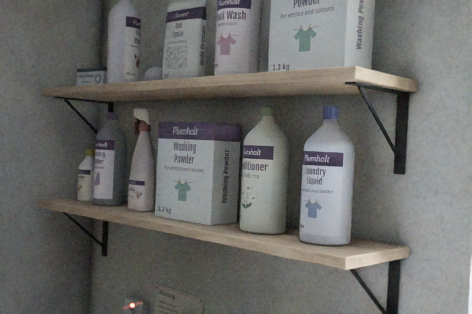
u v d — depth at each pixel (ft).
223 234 3.992
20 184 5.763
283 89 4.067
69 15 6.060
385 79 3.537
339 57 3.633
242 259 4.866
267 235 4.028
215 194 4.438
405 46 3.907
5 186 5.656
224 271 5.005
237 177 4.612
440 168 3.722
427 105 3.792
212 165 4.409
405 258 3.871
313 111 4.408
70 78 6.100
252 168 4.073
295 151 4.515
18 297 5.799
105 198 5.412
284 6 3.962
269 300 4.658
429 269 3.757
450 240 3.667
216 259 5.075
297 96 4.515
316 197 3.702
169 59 4.906
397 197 3.921
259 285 4.733
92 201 5.771
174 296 5.428
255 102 4.809
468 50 3.618
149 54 5.778
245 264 4.842
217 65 4.338
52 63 5.949
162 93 4.833
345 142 3.719
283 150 4.087
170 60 4.896
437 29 3.758
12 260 5.739
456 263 3.638
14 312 5.777
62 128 6.060
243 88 4.129
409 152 3.870
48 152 5.960
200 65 4.765
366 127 4.095
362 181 4.107
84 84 5.689
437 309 3.714
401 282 3.887
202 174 4.476
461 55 3.647
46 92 5.664
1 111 5.597
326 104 4.329
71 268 6.205
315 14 3.773
